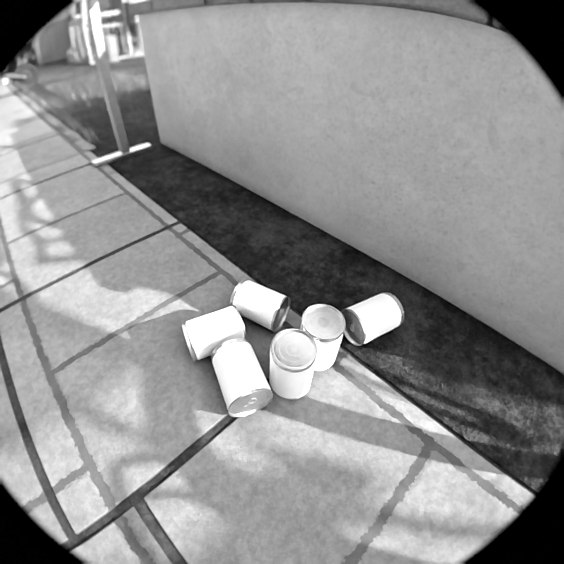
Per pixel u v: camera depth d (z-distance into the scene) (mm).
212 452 471
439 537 376
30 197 1074
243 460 463
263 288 635
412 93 551
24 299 702
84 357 588
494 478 431
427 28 467
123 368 575
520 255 544
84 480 424
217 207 1014
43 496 396
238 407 489
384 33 526
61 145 1487
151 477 439
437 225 651
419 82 531
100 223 938
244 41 779
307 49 662
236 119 969
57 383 542
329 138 749
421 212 665
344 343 629
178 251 840
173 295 719
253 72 816
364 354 611
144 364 583
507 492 410
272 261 816
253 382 480
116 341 619
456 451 469
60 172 1232
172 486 430
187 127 1212
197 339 546
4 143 1601
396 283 763
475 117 491
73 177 1190
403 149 624
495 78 434
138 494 422
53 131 1685
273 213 993
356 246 860
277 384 517
